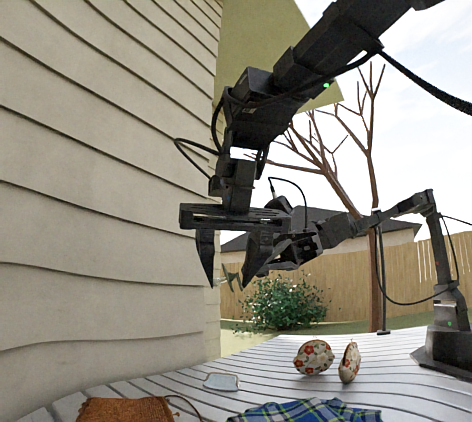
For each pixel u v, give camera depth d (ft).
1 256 1.034
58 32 1.467
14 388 0.995
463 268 13.902
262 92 0.726
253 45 5.908
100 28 1.804
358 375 1.513
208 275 1.108
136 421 0.888
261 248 1.107
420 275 15.840
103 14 1.822
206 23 3.601
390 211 1.795
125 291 1.829
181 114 2.799
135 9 2.202
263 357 2.400
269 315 17.183
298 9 4.650
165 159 2.471
